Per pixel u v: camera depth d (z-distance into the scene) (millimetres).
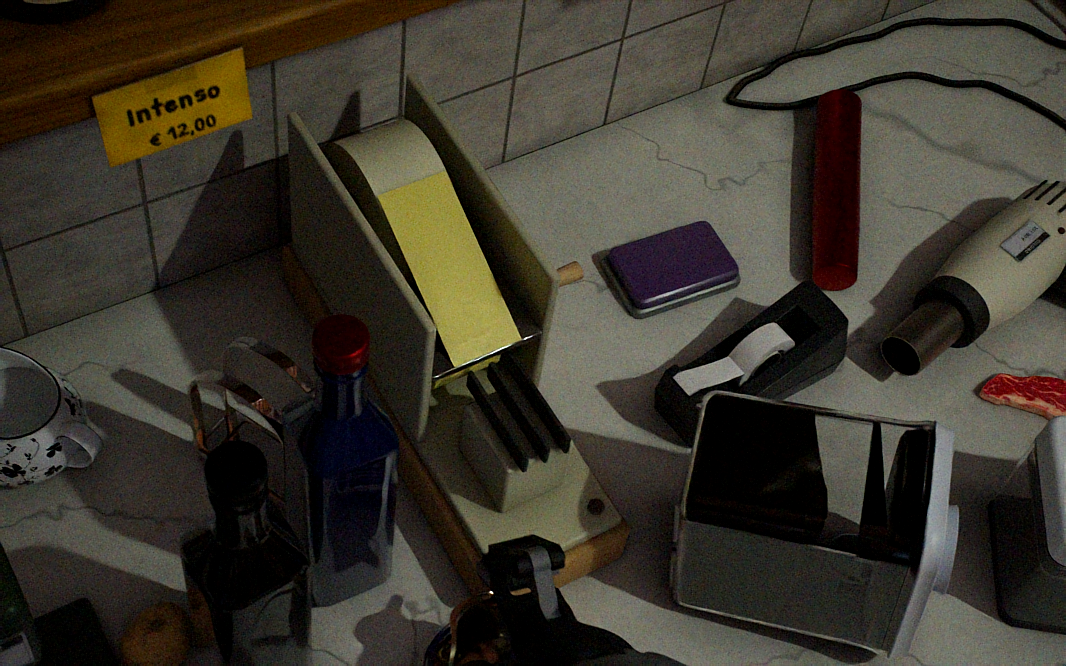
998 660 1075
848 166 1280
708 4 1274
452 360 1004
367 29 723
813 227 1261
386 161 1024
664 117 1345
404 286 966
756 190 1306
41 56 662
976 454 1172
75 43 668
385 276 981
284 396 1139
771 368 1147
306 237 1112
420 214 1018
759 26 1340
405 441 1075
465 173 1044
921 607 973
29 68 657
